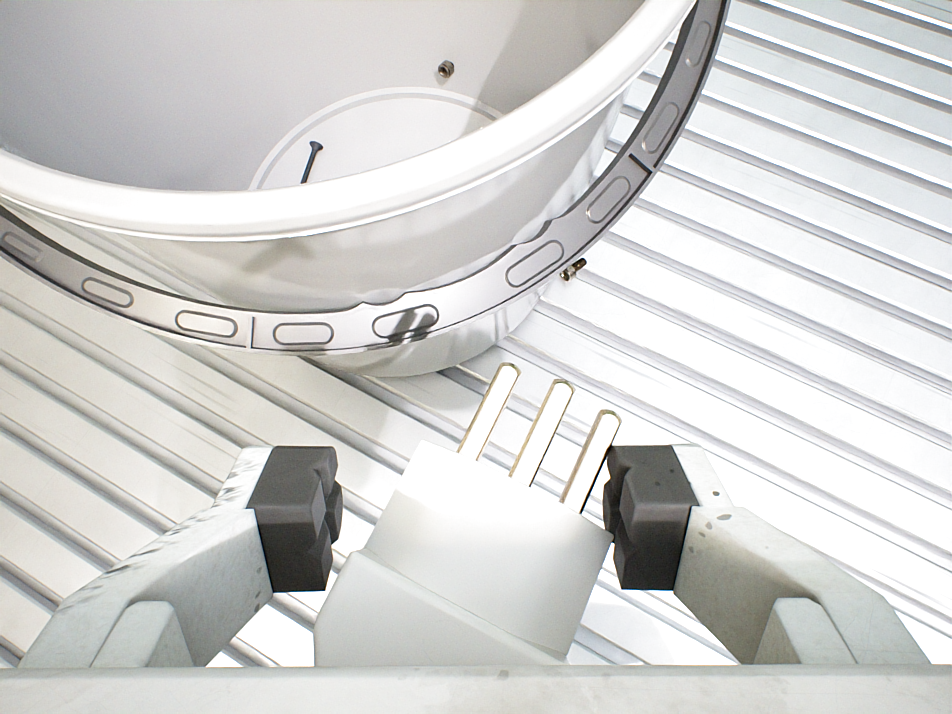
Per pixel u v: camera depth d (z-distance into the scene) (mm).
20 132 221
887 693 55
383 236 182
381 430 377
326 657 86
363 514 374
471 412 378
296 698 55
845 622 70
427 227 186
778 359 383
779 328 385
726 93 441
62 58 269
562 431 384
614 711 53
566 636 96
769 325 386
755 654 84
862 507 350
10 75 235
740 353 382
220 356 399
